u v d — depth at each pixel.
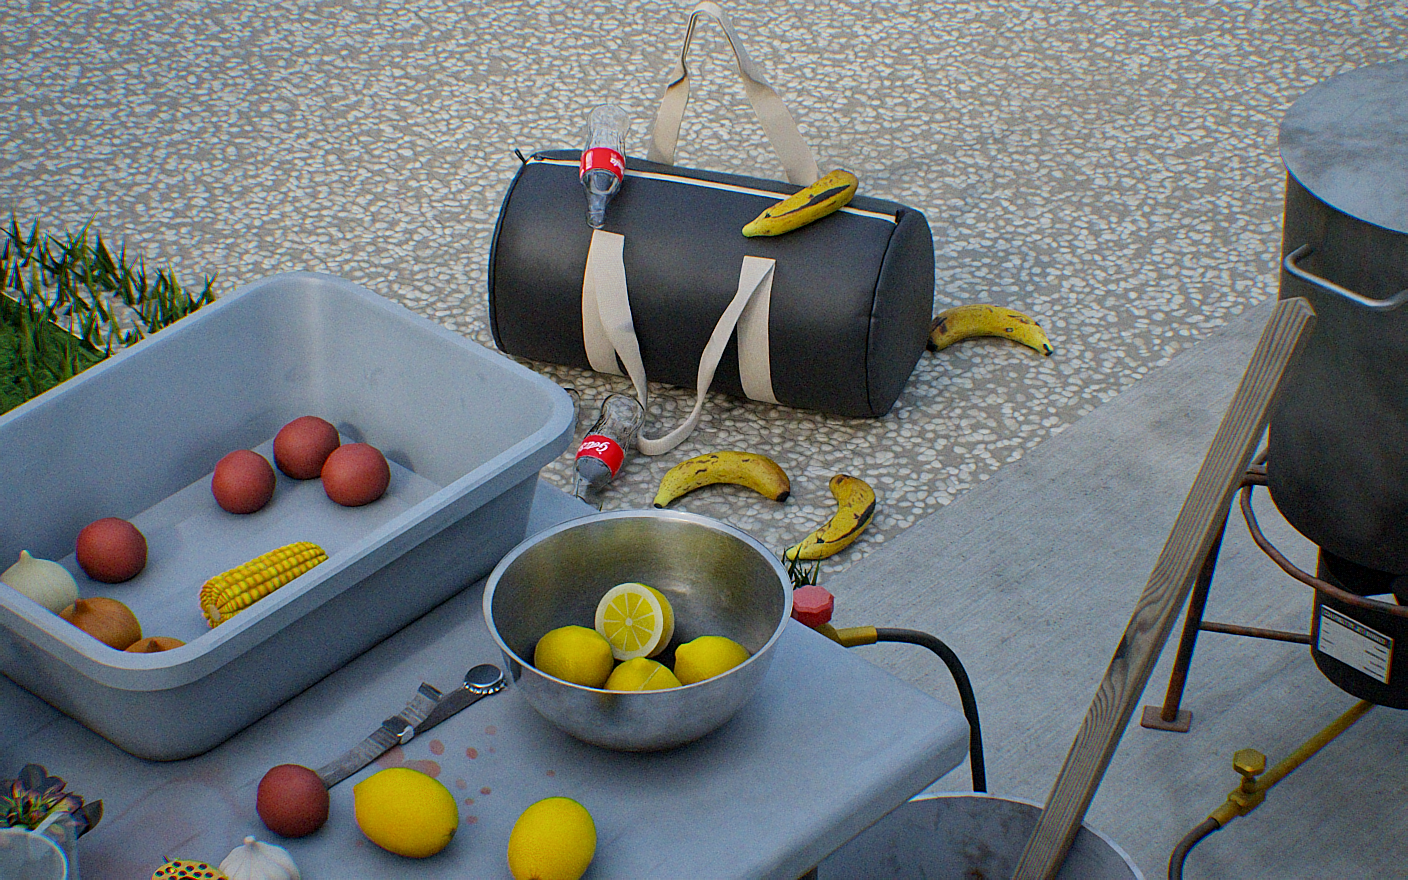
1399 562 3.505
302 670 2.718
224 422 2.973
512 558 2.706
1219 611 4.029
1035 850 3.178
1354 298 3.316
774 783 2.651
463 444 2.921
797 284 4.231
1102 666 3.952
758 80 4.267
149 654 2.575
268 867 2.532
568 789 2.649
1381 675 3.646
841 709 2.720
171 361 2.917
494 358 2.879
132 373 2.891
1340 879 3.665
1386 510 3.478
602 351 4.349
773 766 2.667
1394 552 3.501
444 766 2.673
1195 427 4.322
